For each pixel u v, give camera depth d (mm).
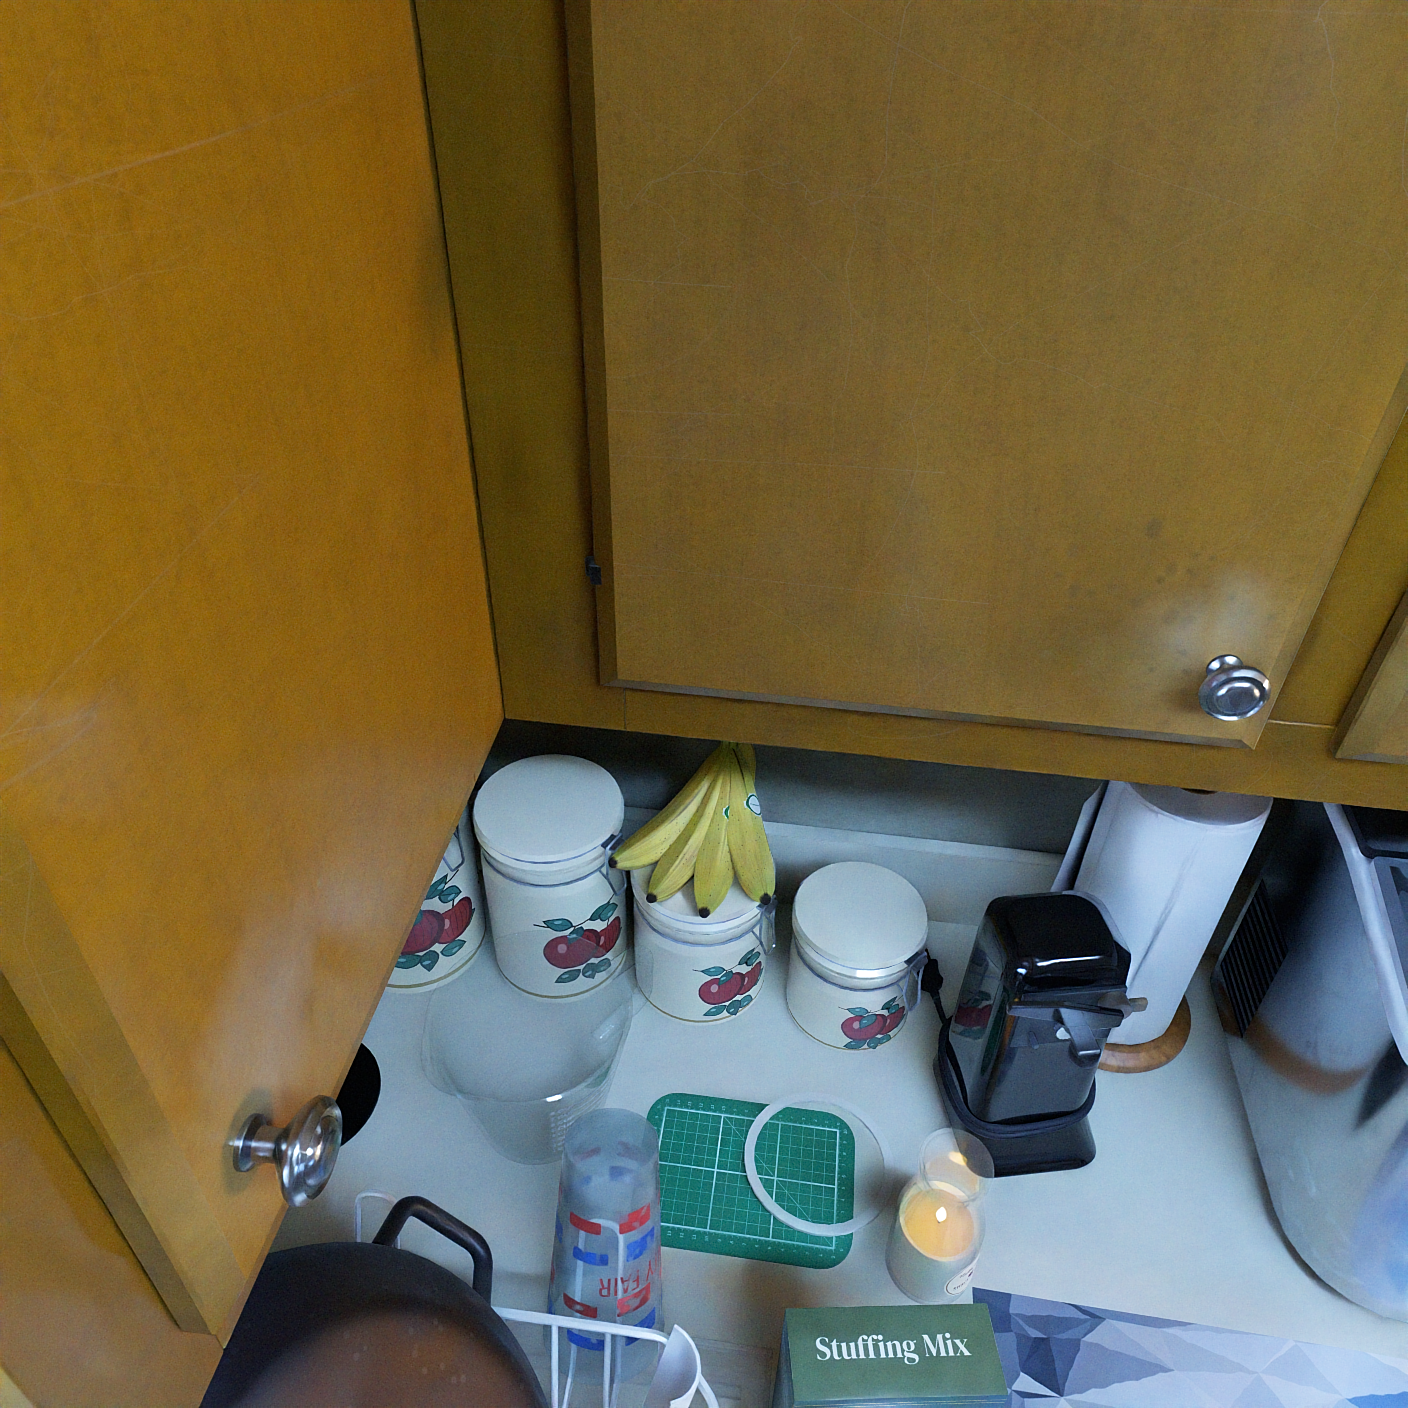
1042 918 850
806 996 997
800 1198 912
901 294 464
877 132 429
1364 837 818
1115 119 417
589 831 945
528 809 965
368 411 384
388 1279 615
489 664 556
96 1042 272
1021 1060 872
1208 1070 1020
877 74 417
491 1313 662
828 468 517
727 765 965
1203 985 1093
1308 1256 866
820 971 963
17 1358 285
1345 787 619
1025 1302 857
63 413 235
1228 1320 854
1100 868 929
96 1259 313
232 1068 335
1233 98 408
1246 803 862
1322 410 473
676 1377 684
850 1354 659
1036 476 507
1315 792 623
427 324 431
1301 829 911
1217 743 592
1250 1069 965
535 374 528
